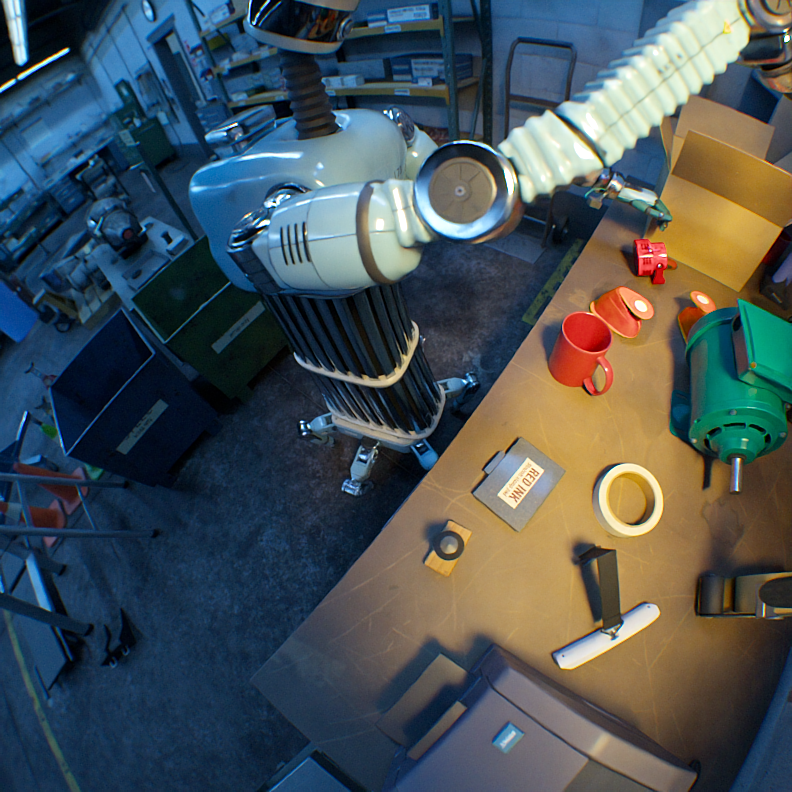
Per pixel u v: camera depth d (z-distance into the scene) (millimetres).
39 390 2179
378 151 457
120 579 1289
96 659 1067
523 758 179
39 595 986
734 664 252
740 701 221
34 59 2947
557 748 174
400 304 824
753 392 296
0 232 4045
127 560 1340
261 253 366
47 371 2288
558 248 1967
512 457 459
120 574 1303
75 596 1247
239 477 1500
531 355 557
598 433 470
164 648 1107
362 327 758
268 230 342
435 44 1466
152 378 1177
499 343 1659
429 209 270
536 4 979
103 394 1462
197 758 834
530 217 2003
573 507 425
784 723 171
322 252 319
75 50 3441
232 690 1008
